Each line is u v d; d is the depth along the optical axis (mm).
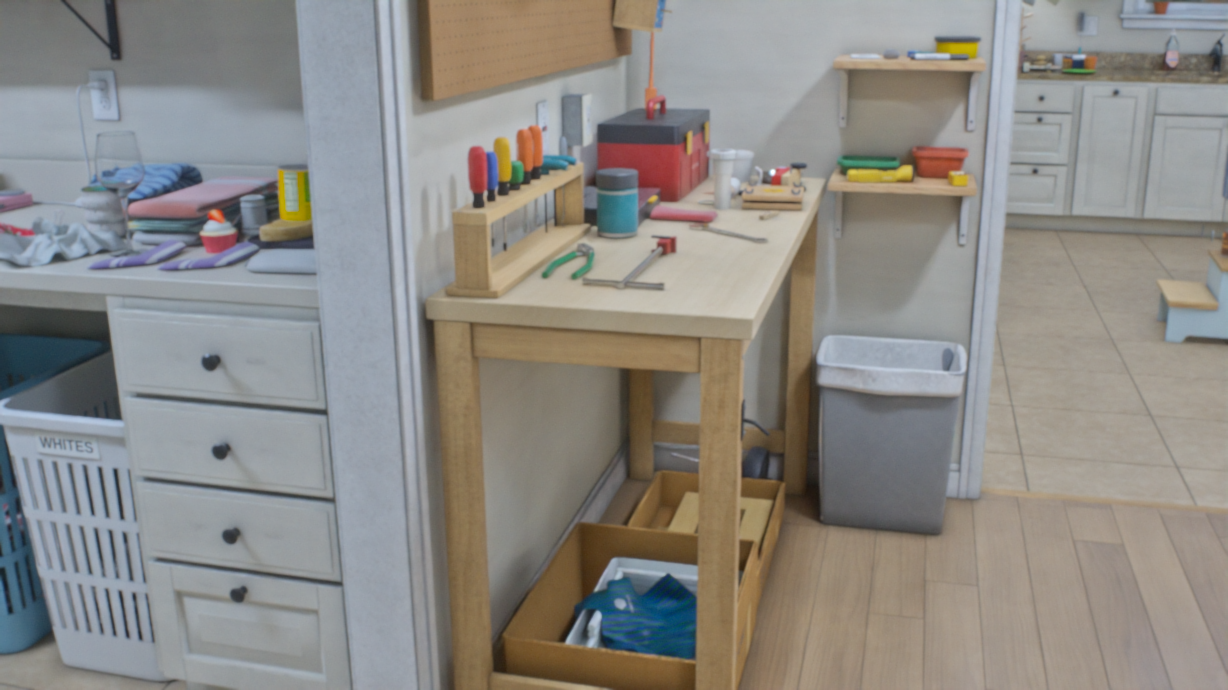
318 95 1772
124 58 2646
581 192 2425
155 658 2416
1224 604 2707
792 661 2509
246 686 2218
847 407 3022
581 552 2644
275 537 2098
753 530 2949
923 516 3068
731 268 2124
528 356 1932
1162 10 6918
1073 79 6580
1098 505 3242
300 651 2161
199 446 2083
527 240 2303
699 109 3079
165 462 2112
